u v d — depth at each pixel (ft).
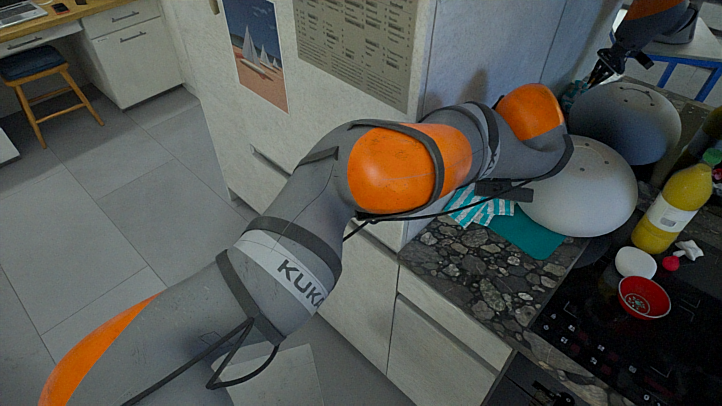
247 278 1.613
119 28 8.654
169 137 9.155
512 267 3.340
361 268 4.172
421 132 1.835
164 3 8.863
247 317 1.605
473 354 3.592
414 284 3.609
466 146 2.047
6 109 9.634
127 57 9.045
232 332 1.517
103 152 8.815
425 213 3.479
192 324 1.582
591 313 3.056
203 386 1.524
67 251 7.078
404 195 1.786
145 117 9.653
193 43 5.502
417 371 4.515
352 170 1.848
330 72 2.910
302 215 1.782
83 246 7.149
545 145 2.607
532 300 3.140
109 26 8.501
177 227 7.432
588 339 2.921
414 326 4.017
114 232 7.356
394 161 1.753
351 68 2.737
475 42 2.645
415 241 3.516
